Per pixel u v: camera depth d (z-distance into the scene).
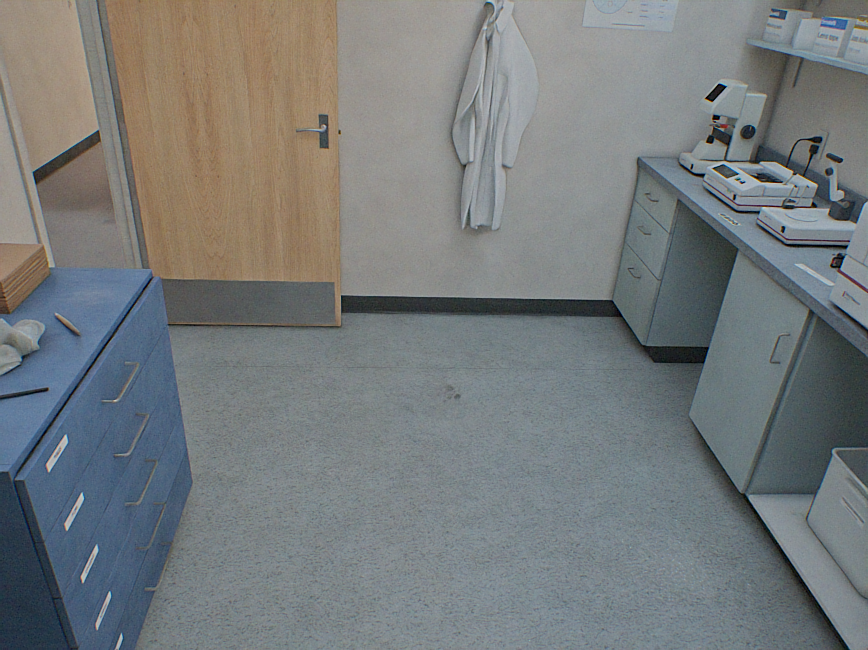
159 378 1.900
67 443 1.332
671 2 2.955
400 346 3.321
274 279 3.293
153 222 3.110
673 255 3.024
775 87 3.170
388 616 1.973
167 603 1.971
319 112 2.917
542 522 2.335
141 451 1.760
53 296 1.712
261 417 2.766
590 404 2.973
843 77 2.736
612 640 1.943
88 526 1.437
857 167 2.649
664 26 3.002
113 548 1.578
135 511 1.722
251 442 2.624
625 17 2.972
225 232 3.157
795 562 2.087
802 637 1.986
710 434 2.583
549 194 3.356
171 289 3.281
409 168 3.243
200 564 2.100
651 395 3.062
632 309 3.381
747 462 2.326
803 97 2.991
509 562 2.173
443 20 2.929
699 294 3.134
